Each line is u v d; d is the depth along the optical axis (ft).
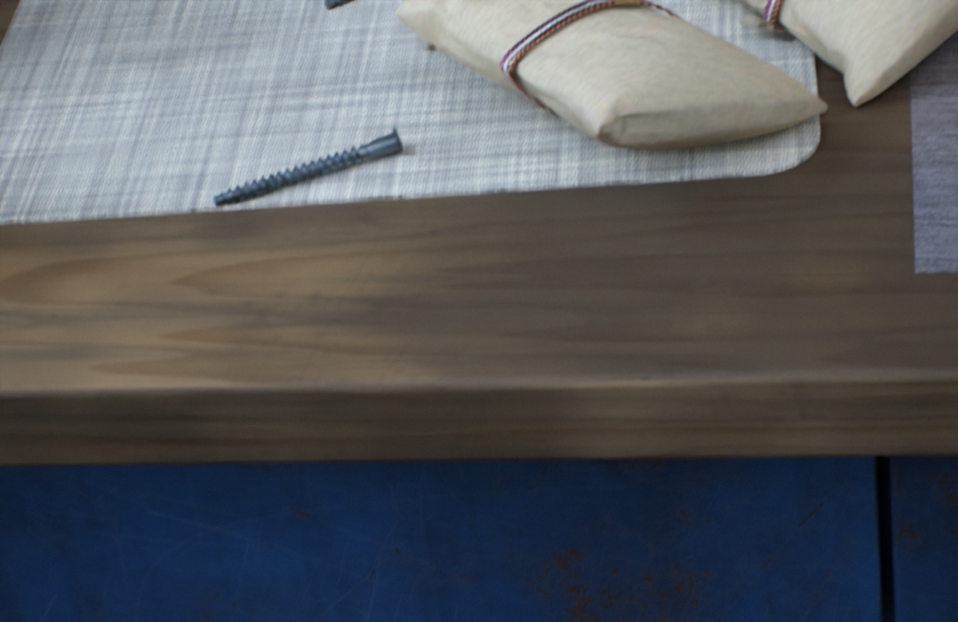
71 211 2.834
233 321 2.627
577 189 2.746
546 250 2.658
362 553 2.827
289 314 2.624
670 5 3.039
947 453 2.467
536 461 2.700
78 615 2.958
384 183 2.796
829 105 2.818
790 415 2.460
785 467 2.658
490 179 2.774
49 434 2.612
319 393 2.524
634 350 2.495
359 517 2.790
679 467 2.678
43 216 2.834
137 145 2.934
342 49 3.056
